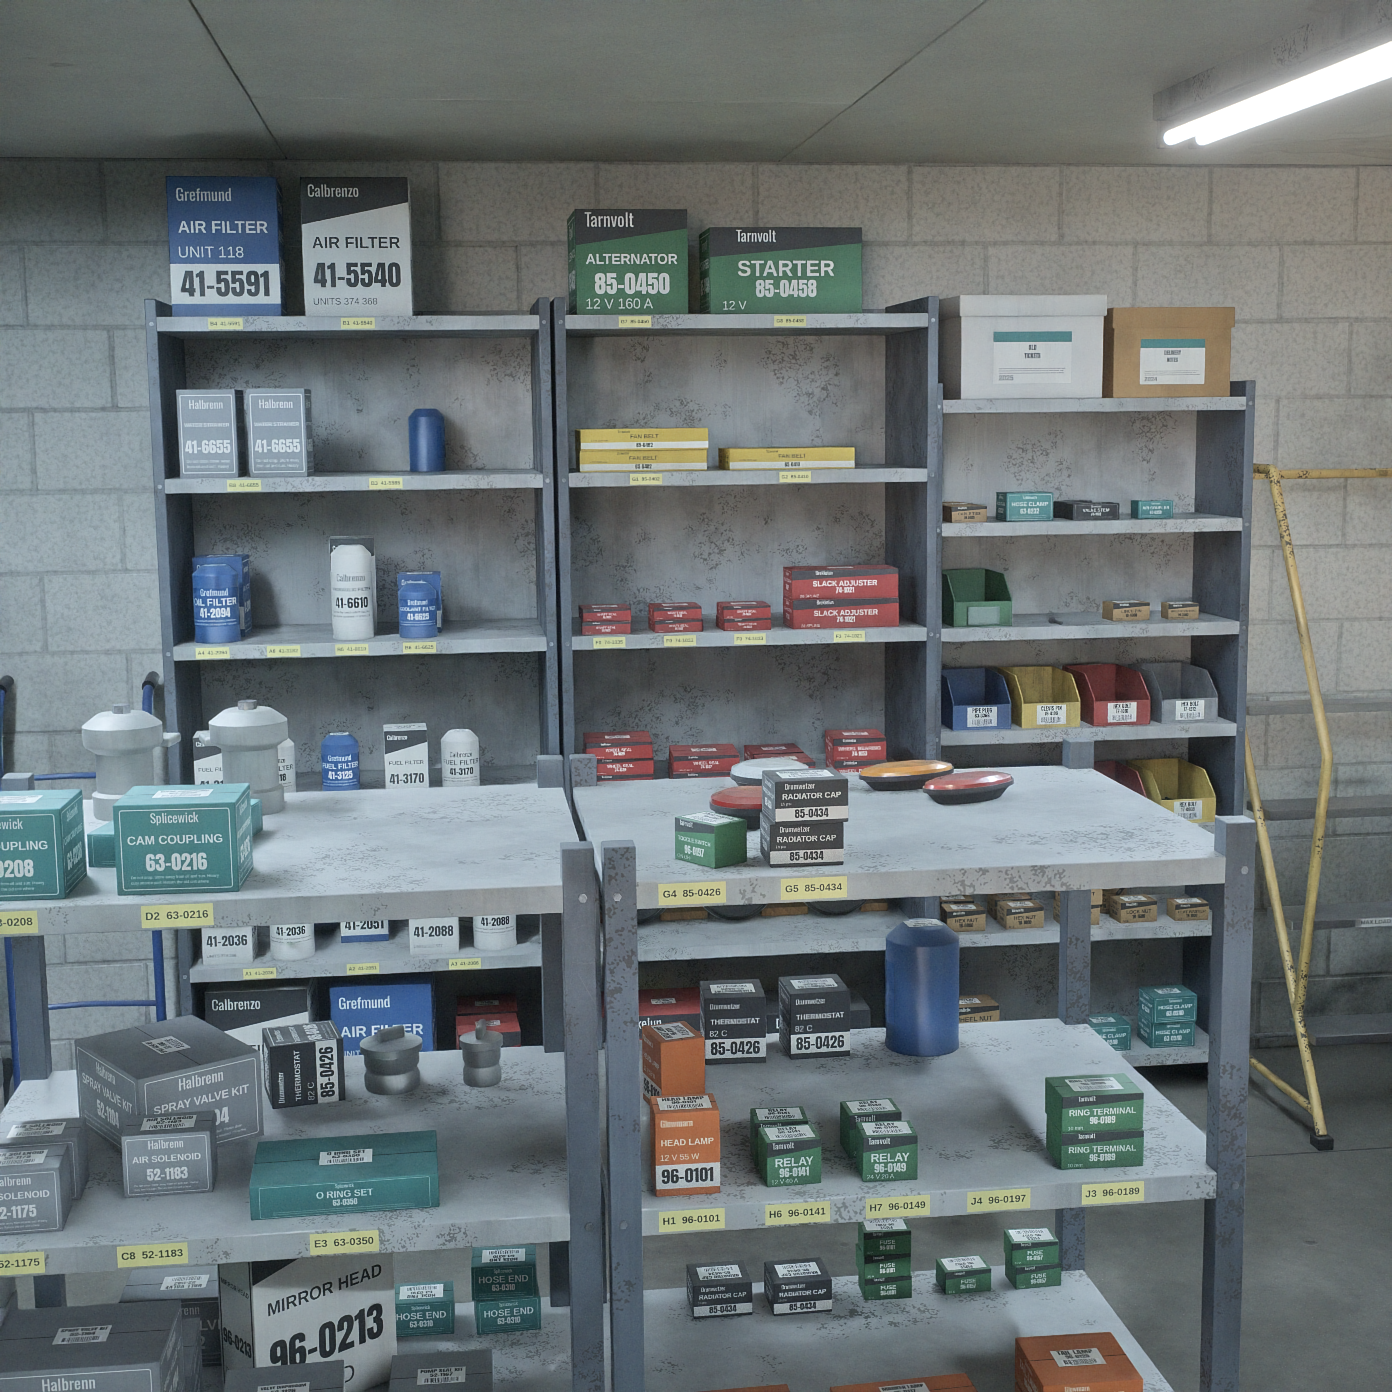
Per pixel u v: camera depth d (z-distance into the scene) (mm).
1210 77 3612
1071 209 4988
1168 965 5309
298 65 3480
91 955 4930
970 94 3877
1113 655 5163
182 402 4369
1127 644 5164
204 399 4372
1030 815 2452
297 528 4838
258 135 4328
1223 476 4935
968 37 3289
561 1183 2259
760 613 4601
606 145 4543
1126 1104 2280
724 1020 2658
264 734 2484
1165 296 5054
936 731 4801
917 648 4720
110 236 4692
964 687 5070
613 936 2132
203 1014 4723
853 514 5017
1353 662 5265
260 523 4825
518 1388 2547
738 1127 2430
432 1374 2443
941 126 4303
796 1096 2538
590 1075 2151
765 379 4938
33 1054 2630
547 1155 2345
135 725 2466
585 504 4923
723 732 5054
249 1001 4582
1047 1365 2367
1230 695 4932
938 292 4974
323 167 4734
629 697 5008
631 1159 2171
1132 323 4741
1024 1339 2434
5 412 4720
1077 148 4687
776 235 4486
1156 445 5097
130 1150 2221
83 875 2164
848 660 5070
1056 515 4931
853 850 2266
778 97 3890
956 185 4942
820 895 2156
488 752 4981
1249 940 2231
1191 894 5235
